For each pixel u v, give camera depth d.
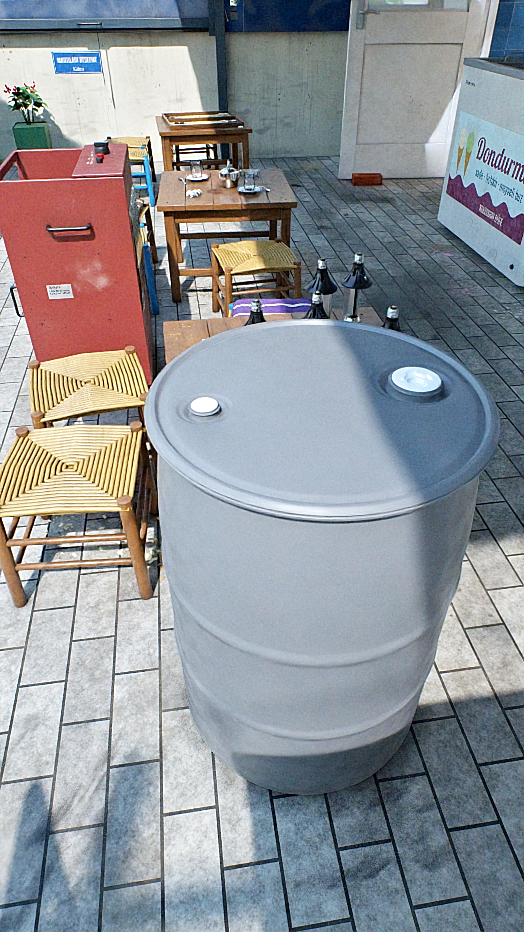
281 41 4.617
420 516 0.682
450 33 4.003
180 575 0.831
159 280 3.003
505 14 4.638
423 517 0.685
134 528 1.307
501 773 1.127
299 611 0.730
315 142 5.102
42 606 1.429
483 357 2.383
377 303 2.786
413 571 0.725
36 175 2.043
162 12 4.344
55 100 4.641
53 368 1.729
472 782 1.114
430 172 4.549
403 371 0.841
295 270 2.373
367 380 0.832
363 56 4.058
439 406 0.781
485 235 3.090
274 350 0.899
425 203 4.057
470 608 1.424
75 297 1.916
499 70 2.821
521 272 2.804
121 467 1.366
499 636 1.363
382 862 1.013
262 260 2.393
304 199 4.133
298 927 0.943
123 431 1.482
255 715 0.914
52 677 1.283
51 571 1.515
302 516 0.628
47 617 1.405
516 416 2.057
